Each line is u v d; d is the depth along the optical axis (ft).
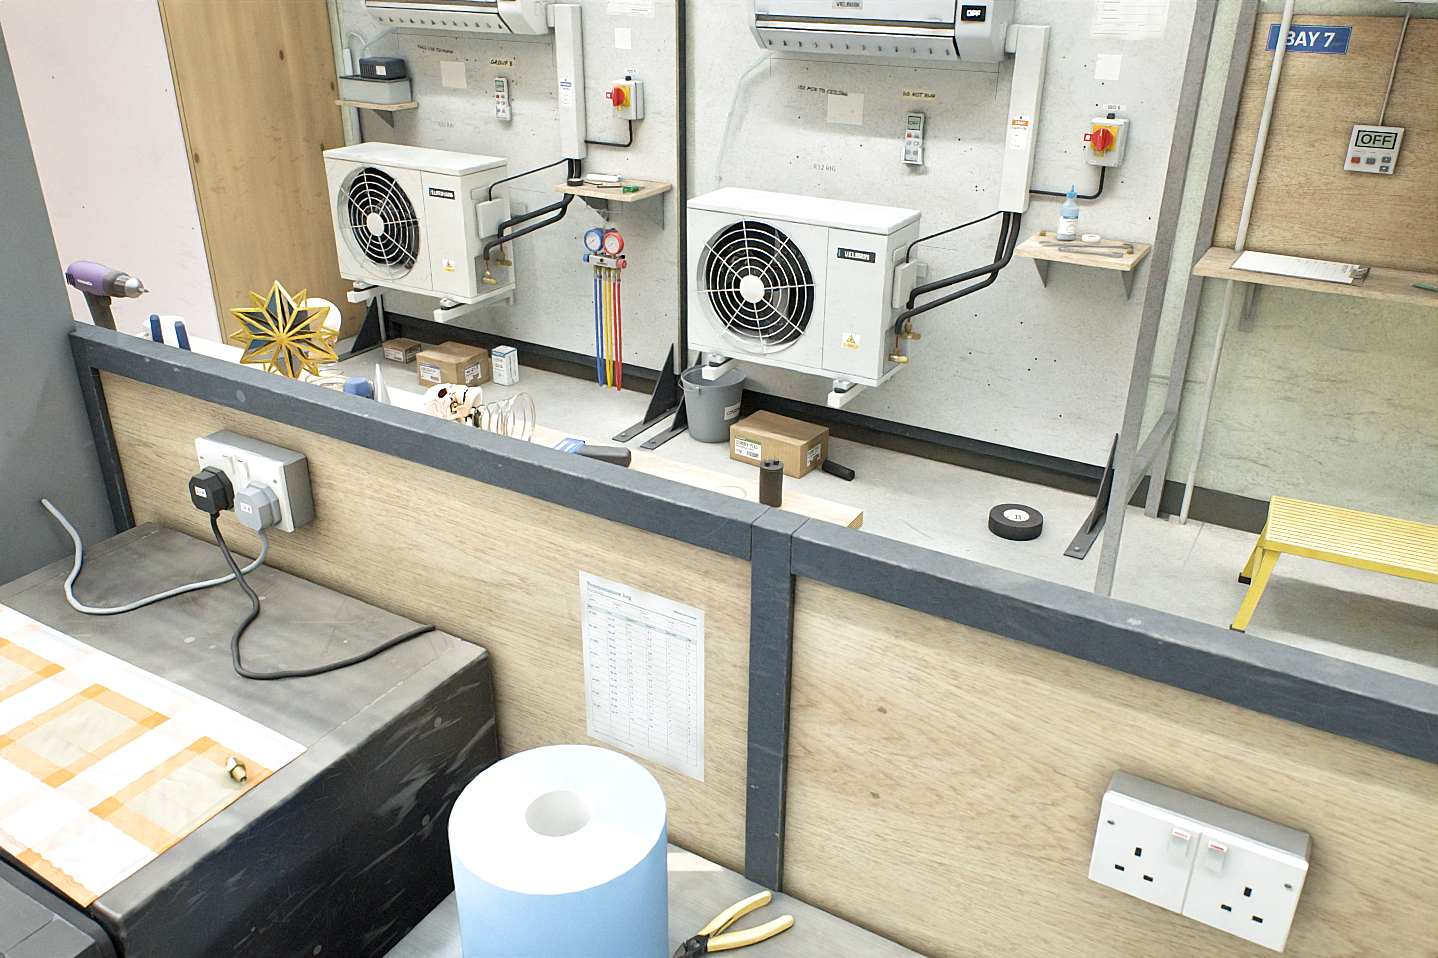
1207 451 12.152
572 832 3.483
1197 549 11.908
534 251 15.548
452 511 4.095
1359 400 11.221
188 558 4.818
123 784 3.545
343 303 17.582
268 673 4.042
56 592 4.568
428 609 4.378
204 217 15.212
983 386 12.924
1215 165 10.941
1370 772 2.733
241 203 15.647
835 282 12.016
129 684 4.011
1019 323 12.438
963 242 12.424
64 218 16.679
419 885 4.185
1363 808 2.775
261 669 4.103
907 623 3.260
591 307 15.400
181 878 3.227
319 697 3.956
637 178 14.266
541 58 14.339
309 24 15.939
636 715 3.990
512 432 6.923
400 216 15.312
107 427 5.040
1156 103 10.950
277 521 4.395
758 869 3.910
